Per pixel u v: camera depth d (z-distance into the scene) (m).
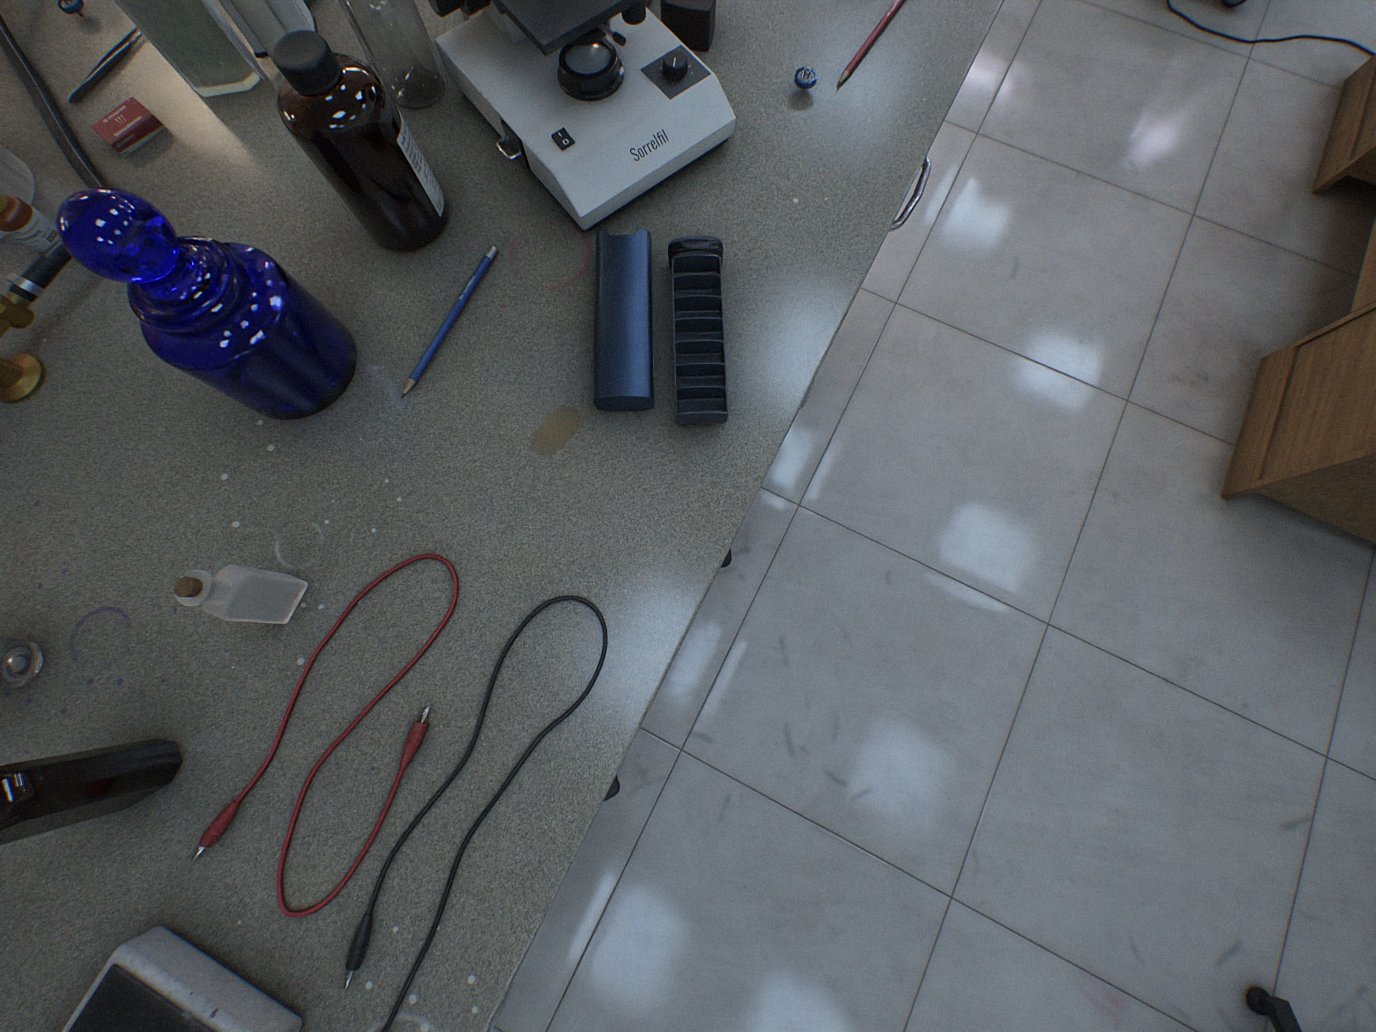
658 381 0.536
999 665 1.285
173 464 0.520
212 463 0.520
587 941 1.160
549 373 0.539
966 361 1.468
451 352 0.545
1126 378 1.453
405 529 0.504
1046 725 1.253
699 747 1.248
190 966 0.405
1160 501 1.374
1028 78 1.690
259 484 0.515
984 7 0.646
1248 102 1.662
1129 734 1.248
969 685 1.275
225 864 0.440
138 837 0.445
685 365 0.509
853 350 1.478
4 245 0.579
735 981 1.141
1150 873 1.182
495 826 0.445
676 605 0.486
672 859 1.195
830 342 0.545
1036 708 1.262
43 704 0.470
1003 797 1.219
